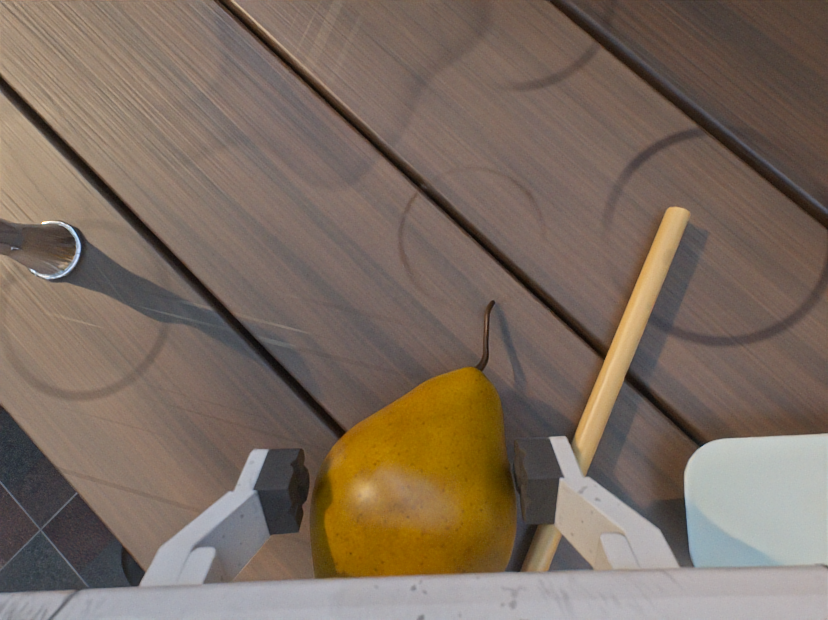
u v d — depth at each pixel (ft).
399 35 0.649
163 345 0.629
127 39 0.677
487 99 0.631
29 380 0.638
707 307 0.586
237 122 0.653
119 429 0.623
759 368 0.575
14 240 0.570
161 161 0.656
